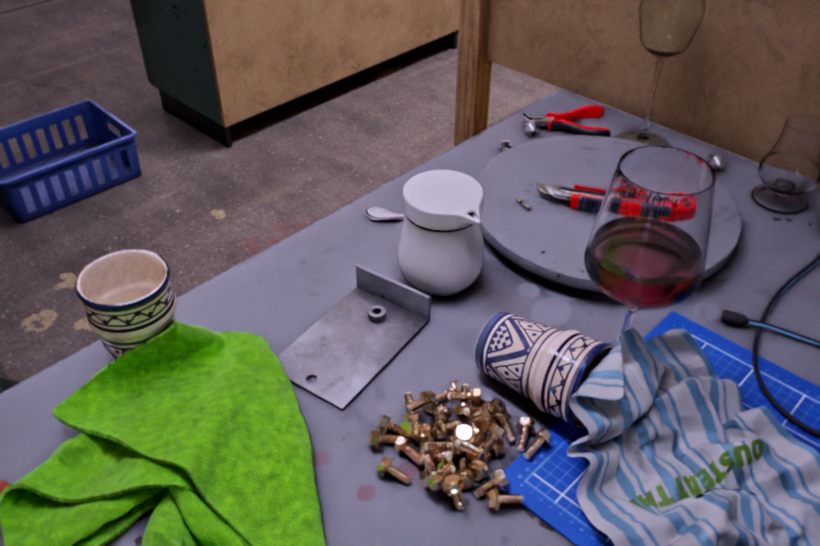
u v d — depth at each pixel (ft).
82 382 2.417
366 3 9.024
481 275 2.833
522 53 4.112
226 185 7.991
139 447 2.046
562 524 2.018
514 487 2.106
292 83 8.749
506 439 2.248
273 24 8.187
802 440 2.233
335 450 2.215
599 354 2.295
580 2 3.721
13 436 2.251
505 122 3.743
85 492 2.032
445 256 2.573
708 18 3.315
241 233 7.340
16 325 6.340
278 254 2.927
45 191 7.870
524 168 3.215
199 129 8.865
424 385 2.411
